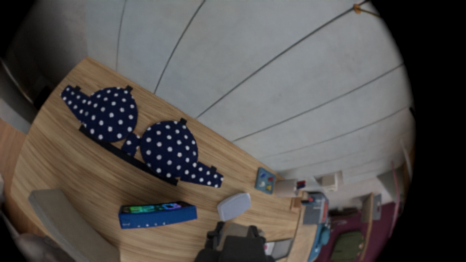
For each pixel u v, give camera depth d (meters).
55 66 0.322
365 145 0.156
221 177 0.335
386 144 0.096
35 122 0.130
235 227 0.284
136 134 0.263
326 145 0.236
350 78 0.097
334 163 0.274
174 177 0.268
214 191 0.316
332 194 0.552
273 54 0.142
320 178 0.421
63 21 0.124
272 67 0.160
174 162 0.264
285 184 0.404
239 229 0.269
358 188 0.361
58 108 0.174
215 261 0.073
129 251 0.177
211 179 0.320
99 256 0.099
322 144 0.240
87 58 0.229
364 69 0.068
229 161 0.364
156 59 0.213
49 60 0.284
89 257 0.079
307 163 0.334
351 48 0.065
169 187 0.267
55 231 0.062
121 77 0.273
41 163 0.128
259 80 0.189
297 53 0.124
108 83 0.253
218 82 0.222
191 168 0.290
